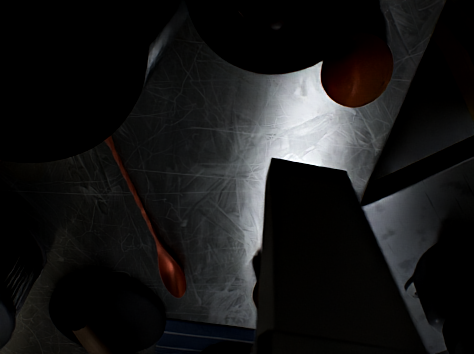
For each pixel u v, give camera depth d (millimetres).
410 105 1064
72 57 259
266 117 454
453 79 1025
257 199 511
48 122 283
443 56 999
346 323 70
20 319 644
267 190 109
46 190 515
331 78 377
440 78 1025
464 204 691
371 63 366
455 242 720
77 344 672
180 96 445
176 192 510
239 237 544
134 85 257
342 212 99
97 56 258
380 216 710
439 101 1056
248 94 441
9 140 282
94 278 581
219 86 437
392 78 426
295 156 478
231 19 368
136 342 643
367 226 96
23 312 636
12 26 250
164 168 492
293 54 361
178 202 518
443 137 1108
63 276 592
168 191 509
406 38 405
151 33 251
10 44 256
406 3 389
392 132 1105
